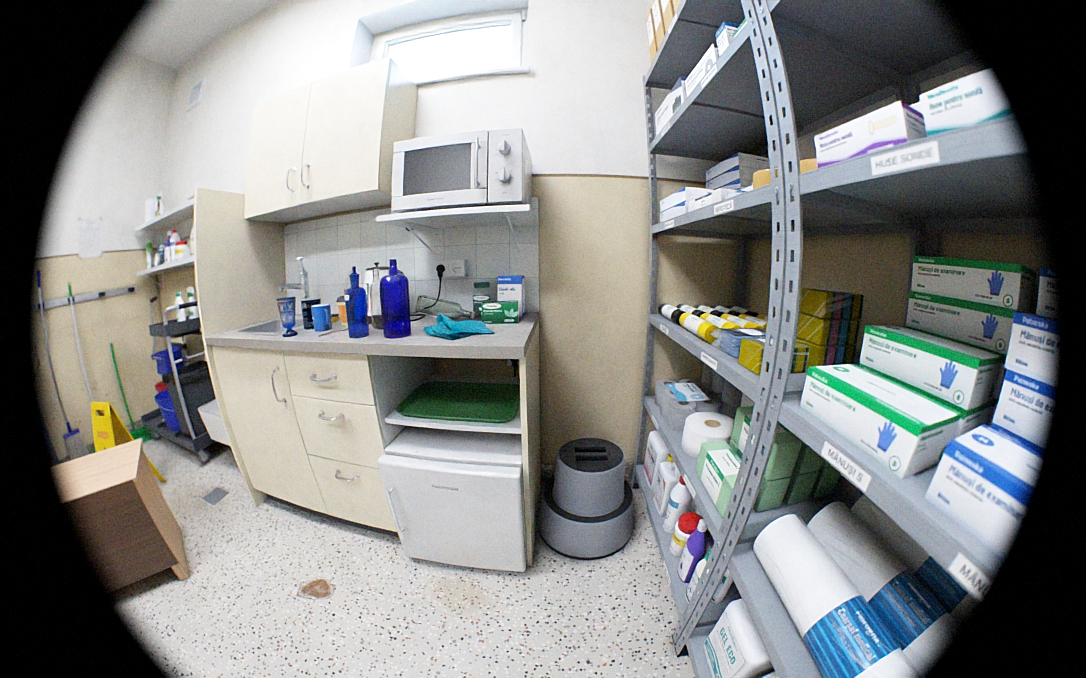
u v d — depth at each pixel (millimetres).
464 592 927
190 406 1238
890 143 218
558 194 1356
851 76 432
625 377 1500
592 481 1097
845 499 602
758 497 658
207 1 757
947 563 107
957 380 216
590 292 1433
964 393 202
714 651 508
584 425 1557
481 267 1425
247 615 571
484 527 959
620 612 840
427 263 1432
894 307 540
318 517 1176
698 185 1312
